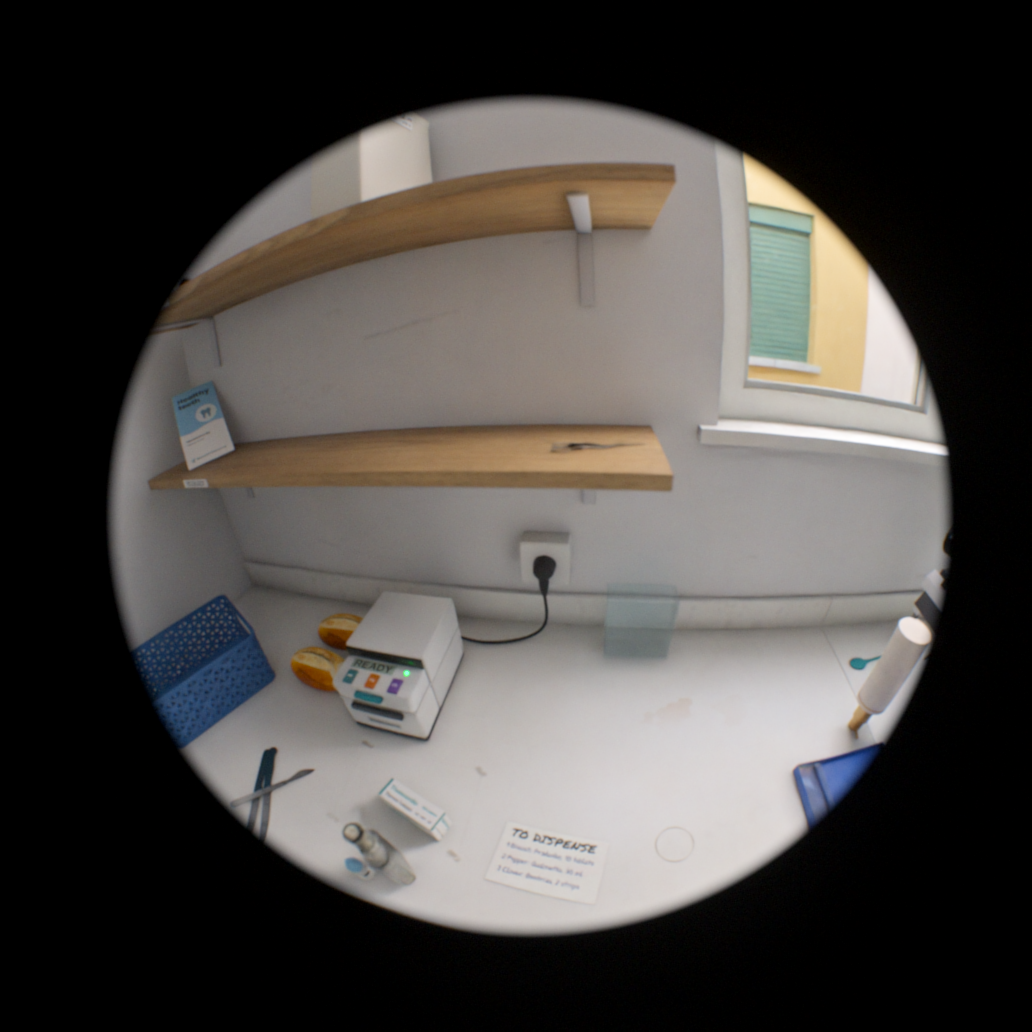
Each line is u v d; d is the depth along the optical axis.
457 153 0.399
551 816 0.401
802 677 0.541
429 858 0.347
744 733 0.473
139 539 0.542
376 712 0.476
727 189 0.403
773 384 0.542
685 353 0.491
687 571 0.650
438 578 0.750
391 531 0.718
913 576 0.563
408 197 0.285
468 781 0.451
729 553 0.619
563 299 0.487
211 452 0.573
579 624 0.723
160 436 0.582
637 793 0.419
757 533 0.593
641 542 0.639
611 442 0.475
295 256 0.369
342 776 0.443
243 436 0.680
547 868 0.336
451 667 0.601
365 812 0.397
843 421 0.526
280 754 0.460
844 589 0.608
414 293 0.511
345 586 0.792
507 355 0.537
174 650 0.553
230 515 0.794
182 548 0.657
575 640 0.691
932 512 0.498
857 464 0.502
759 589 0.641
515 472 0.402
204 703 0.468
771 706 0.505
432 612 0.577
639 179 0.251
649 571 0.662
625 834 0.369
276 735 0.491
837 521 0.553
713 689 0.557
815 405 0.527
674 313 0.469
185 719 0.434
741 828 0.344
